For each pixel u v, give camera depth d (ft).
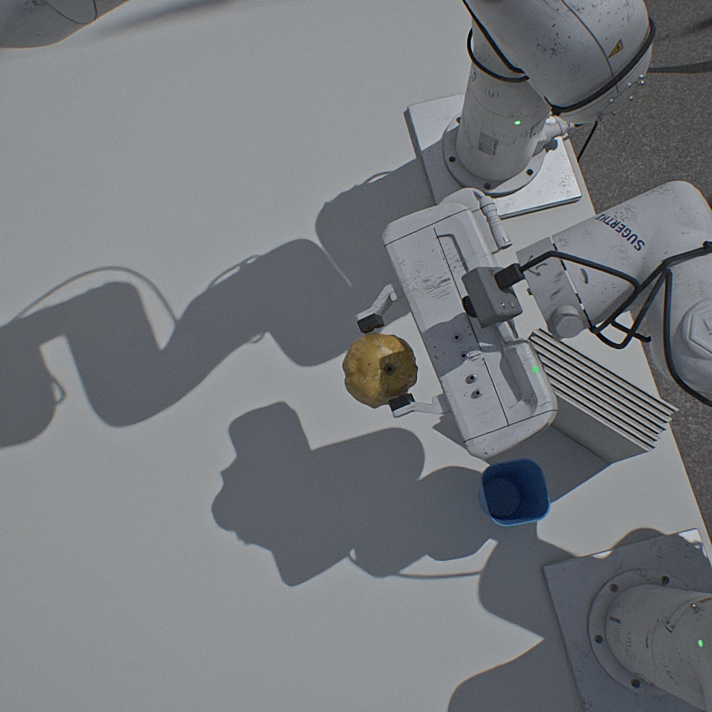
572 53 1.830
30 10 1.413
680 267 1.699
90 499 2.905
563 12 1.798
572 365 2.568
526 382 1.853
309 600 2.790
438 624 2.755
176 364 3.023
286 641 2.758
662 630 2.161
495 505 2.842
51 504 2.905
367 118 3.261
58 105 3.325
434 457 2.902
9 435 2.975
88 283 3.119
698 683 2.015
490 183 3.098
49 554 2.860
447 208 1.977
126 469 2.928
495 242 1.982
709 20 6.549
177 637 2.773
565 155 3.153
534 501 2.679
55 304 3.101
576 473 2.870
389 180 3.188
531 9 1.837
